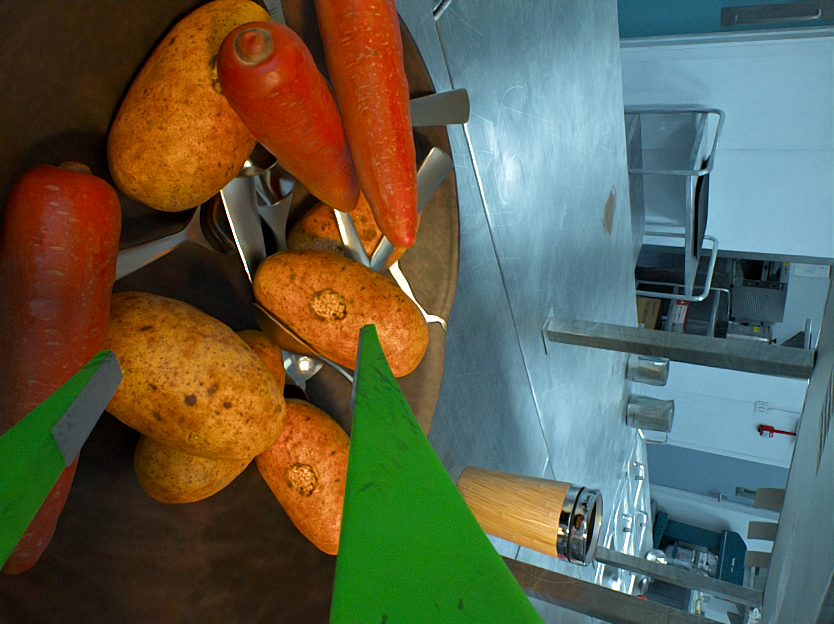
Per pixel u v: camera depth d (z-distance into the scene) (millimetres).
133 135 295
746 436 5210
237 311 428
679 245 4075
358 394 182
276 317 386
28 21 245
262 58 263
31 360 250
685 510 6417
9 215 249
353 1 327
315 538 420
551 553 728
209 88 299
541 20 894
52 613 299
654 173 3110
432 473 151
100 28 290
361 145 323
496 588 123
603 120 1250
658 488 6392
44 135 292
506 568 128
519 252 925
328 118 303
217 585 398
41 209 246
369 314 379
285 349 393
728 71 3193
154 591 363
